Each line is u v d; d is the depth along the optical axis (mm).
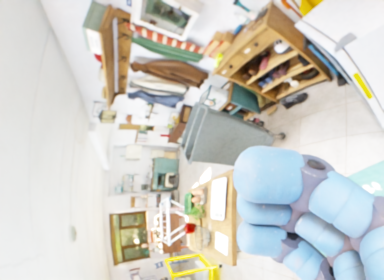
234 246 885
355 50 326
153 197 3931
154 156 3686
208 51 696
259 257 2131
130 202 3228
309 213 54
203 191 969
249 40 582
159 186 3870
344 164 1262
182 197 3992
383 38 257
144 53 500
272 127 1650
